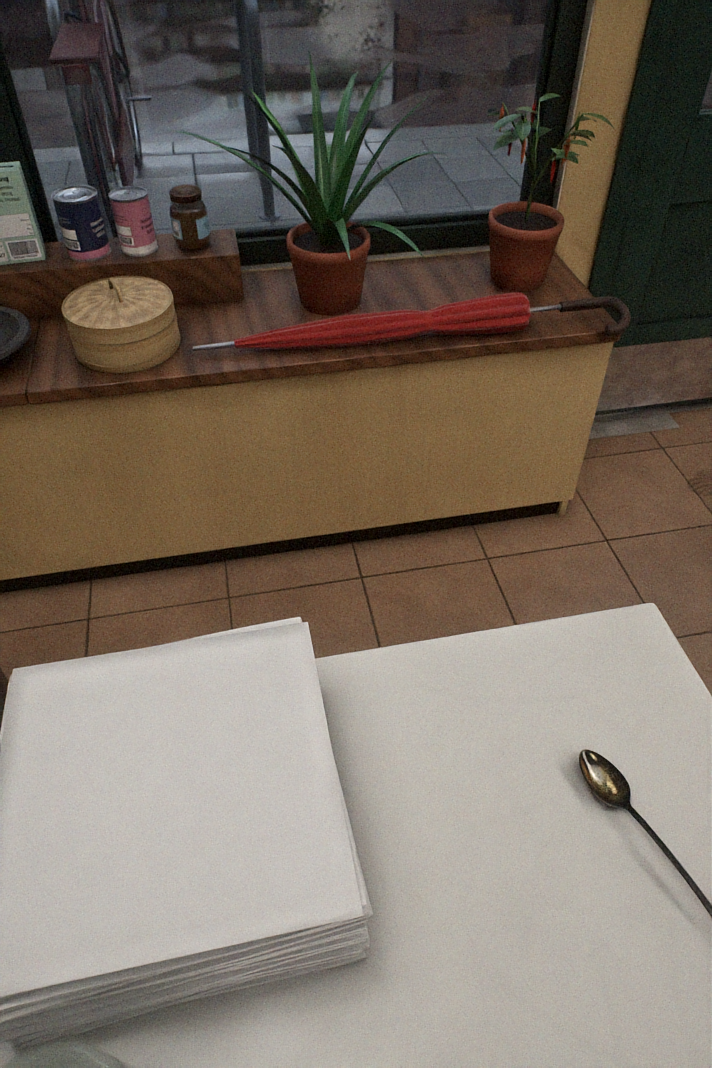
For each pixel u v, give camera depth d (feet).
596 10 4.881
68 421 4.726
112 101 9.519
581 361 5.245
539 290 5.428
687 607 5.707
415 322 4.804
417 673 1.620
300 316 5.127
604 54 5.074
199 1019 1.163
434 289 5.421
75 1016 1.077
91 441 4.861
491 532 6.255
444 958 1.228
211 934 1.053
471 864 1.335
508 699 1.577
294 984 1.199
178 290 5.138
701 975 1.215
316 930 1.088
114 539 5.470
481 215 5.799
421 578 5.884
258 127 9.875
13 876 1.106
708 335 6.966
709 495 6.614
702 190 5.953
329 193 4.902
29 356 4.735
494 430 5.513
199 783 1.212
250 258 5.608
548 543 6.172
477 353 4.939
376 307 5.226
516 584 5.851
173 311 4.696
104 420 4.775
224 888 1.097
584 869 1.331
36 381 4.540
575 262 6.108
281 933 1.055
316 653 5.368
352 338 4.785
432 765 1.469
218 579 5.853
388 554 6.065
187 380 4.629
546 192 5.737
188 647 1.401
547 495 6.109
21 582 5.699
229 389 4.810
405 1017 1.168
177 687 1.339
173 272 5.046
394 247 5.785
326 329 4.748
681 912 1.282
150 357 4.618
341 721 1.536
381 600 5.721
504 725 1.533
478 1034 1.154
